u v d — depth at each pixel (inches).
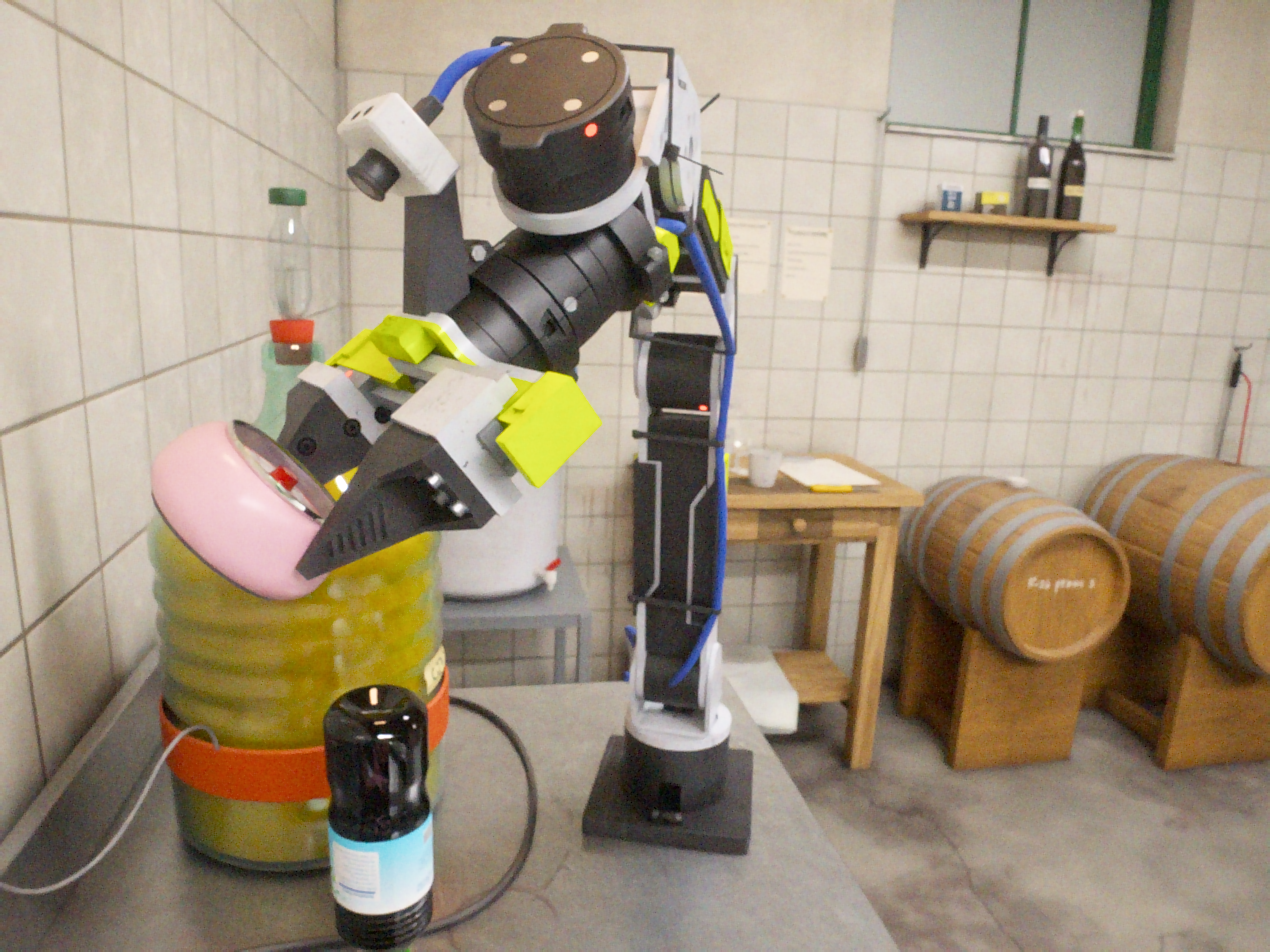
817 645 107.39
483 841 28.60
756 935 24.92
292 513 11.94
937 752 99.74
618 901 26.10
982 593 89.91
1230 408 116.79
